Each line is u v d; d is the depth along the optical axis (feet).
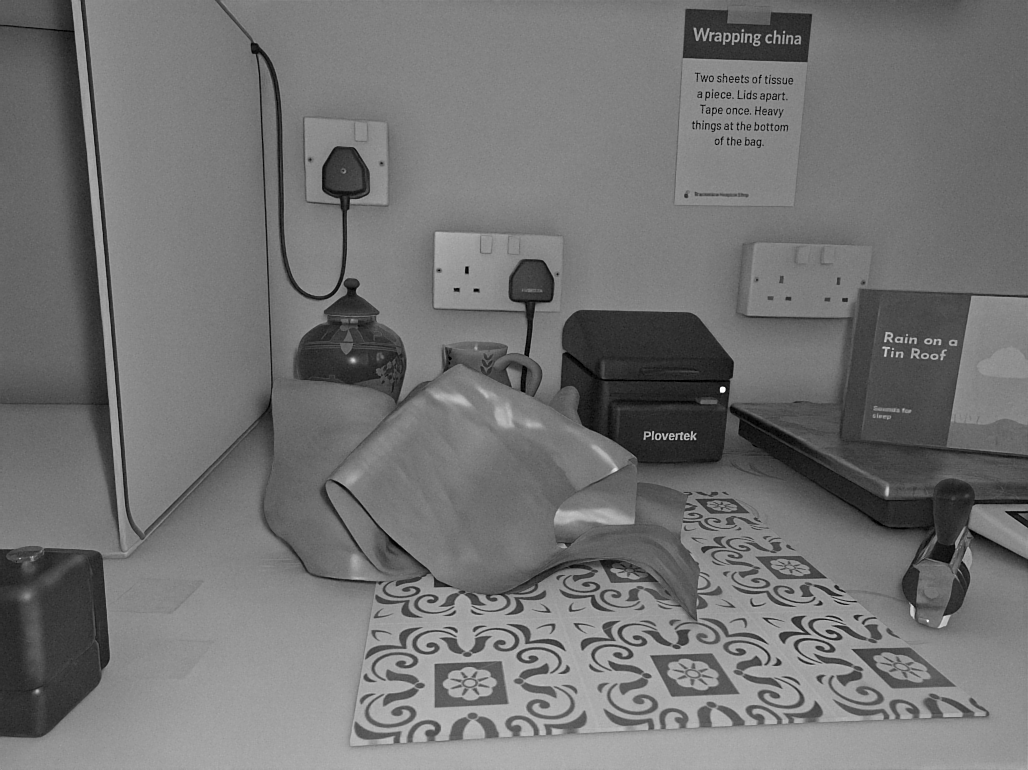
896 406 1.820
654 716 0.922
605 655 1.055
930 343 1.774
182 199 1.605
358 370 2.032
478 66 2.481
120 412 1.289
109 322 1.249
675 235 2.688
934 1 2.629
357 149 2.383
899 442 1.834
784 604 1.230
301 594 1.220
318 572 1.243
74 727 0.882
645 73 2.554
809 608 1.220
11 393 2.418
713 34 2.553
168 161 1.520
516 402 1.278
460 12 2.439
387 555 1.262
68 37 2.226
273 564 1.329
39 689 0.849
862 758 0.875
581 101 2.547
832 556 1.455
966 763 0.876
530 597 1.220
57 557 0.901
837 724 0.935
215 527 1.489
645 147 2.608
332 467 1.324
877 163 2.728
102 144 1.220
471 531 1.300
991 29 2.676
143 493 1.403
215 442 1.864
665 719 0.917
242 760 0.833
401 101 2.473
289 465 1.379
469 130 2.520
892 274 2.828
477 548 1.299
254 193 2.250
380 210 2.538
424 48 2.448
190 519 1.527
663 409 1.966
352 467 1.136
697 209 2.678
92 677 0.939
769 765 0.855
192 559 1.340
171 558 1.341
